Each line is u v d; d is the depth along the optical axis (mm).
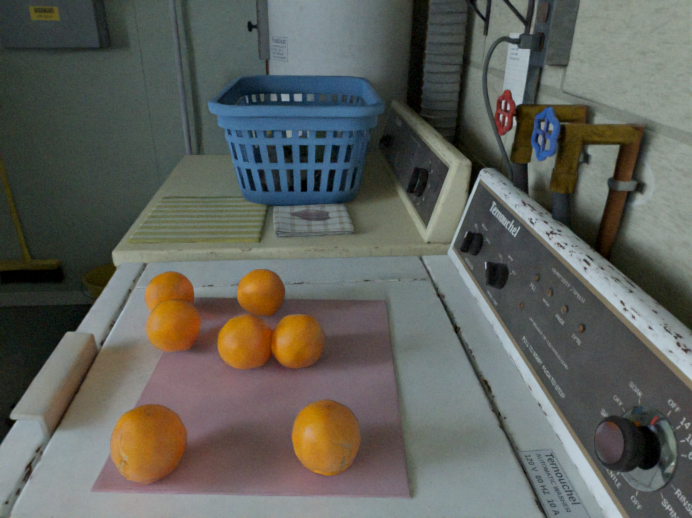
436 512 458
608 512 454
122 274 857
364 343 683
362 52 1542
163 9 1968
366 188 1282
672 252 594
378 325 722
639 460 405
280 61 1622
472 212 871
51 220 2303
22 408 525
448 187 937
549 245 631
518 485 486
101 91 2080
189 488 473
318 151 1347
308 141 1063
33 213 2281
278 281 716
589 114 759
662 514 401
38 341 2215
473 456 517
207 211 1110
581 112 732
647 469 412
